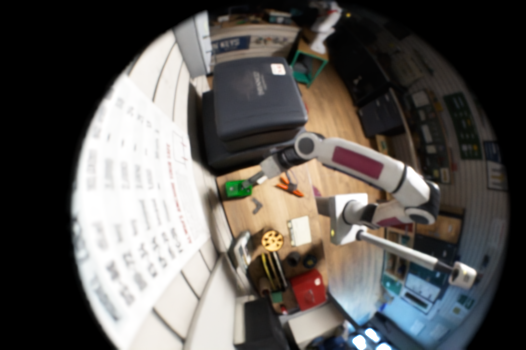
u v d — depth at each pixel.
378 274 2.395
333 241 0.806
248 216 0.612
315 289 0.685
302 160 0.319
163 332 0.061
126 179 0.070
